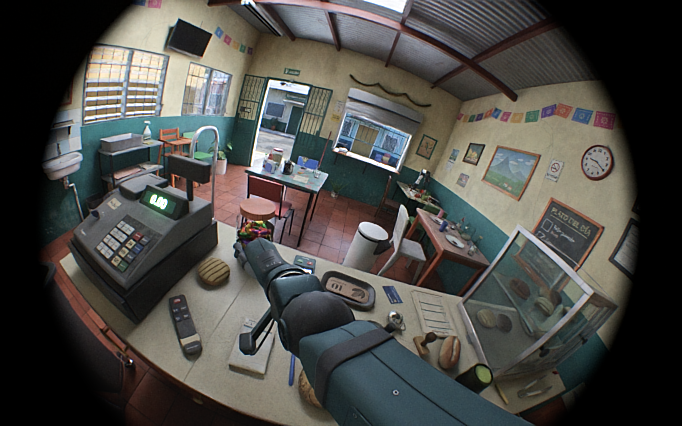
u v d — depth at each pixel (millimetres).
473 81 2082
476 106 2539
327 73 3154
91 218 270
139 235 308
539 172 1239
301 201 3352
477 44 1242
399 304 622
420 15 1244
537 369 368
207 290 436
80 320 282
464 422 52
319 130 3539
